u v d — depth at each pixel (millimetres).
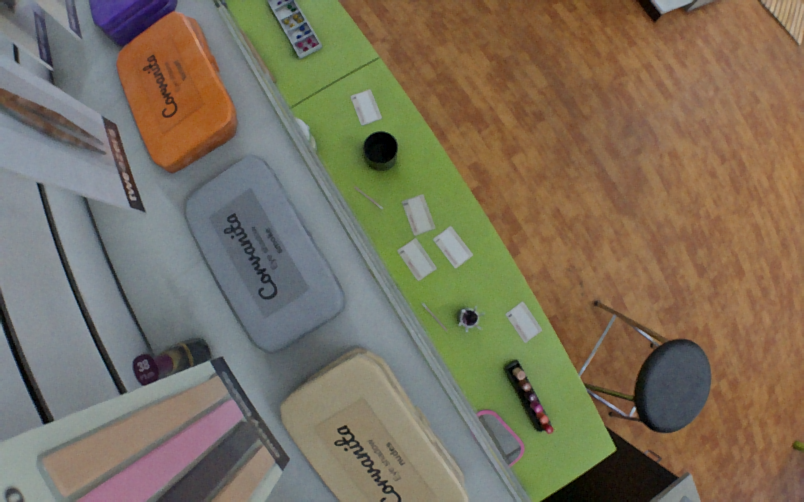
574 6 1956
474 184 1931
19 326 171
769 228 1933
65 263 245
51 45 296
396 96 1112
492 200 1930
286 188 293
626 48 1952
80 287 245
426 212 1104
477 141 1936
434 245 1103
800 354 1916
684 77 1950
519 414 1094
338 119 1110
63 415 174
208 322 291
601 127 1940
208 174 293
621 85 1946
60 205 258
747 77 1954
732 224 1932
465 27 1950
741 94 1951
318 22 1117
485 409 1094
